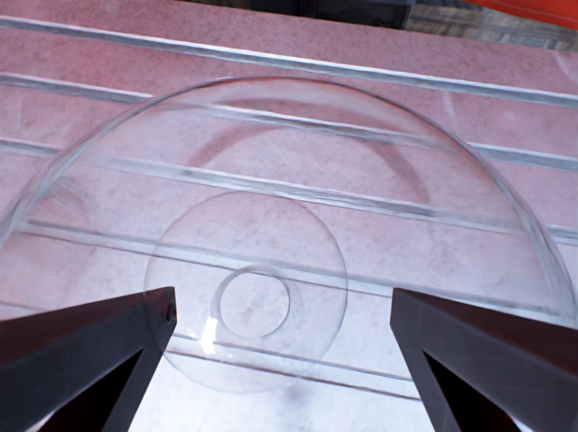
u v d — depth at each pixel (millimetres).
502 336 59
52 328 60
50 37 316
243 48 312
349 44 314
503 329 62
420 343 84
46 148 283
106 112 290
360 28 320
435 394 78
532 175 270
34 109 291
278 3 1261
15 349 51
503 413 72
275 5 1268
